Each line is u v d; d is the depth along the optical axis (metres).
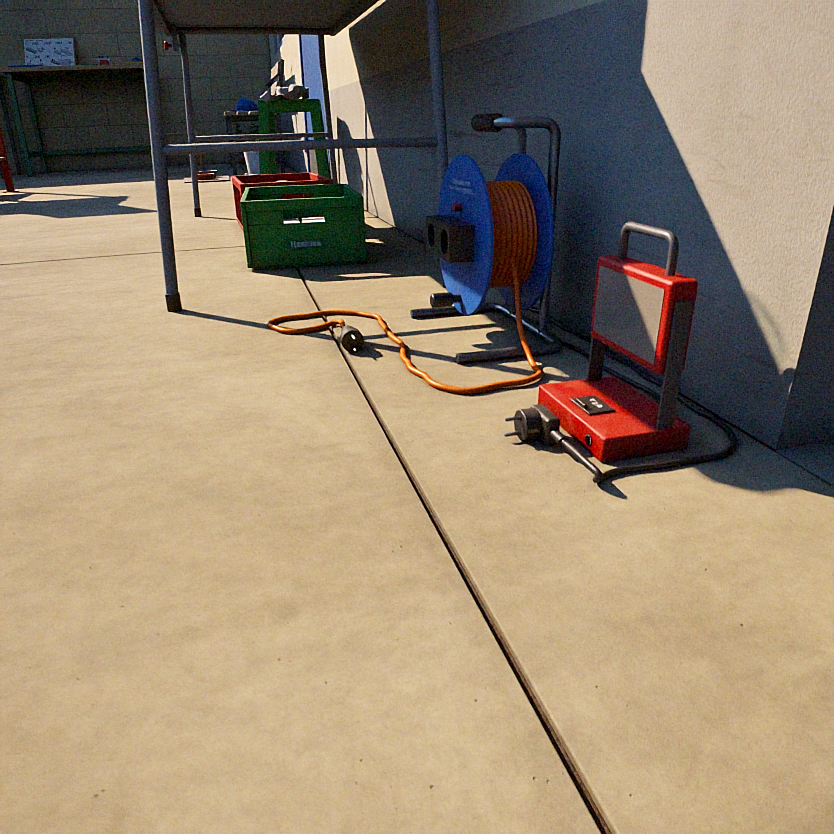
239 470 0.674
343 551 0.545
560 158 1.074
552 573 0.515
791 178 0.631
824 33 0.569
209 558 0.537
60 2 5.480
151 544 0.556
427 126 1.740
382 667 0.427
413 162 1.914
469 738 0.376
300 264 1.614
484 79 1.331
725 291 0.745
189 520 0.590
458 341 1.059
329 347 1.039
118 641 0.450
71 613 0.476
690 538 0.554
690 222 0.787
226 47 5.995
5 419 0.800
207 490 0.638
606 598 0.486
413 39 1.758
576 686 0.410
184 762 0.362
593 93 0.951
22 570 0.523
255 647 0.445
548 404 0.782
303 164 4.588
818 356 0.662
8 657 0.434
